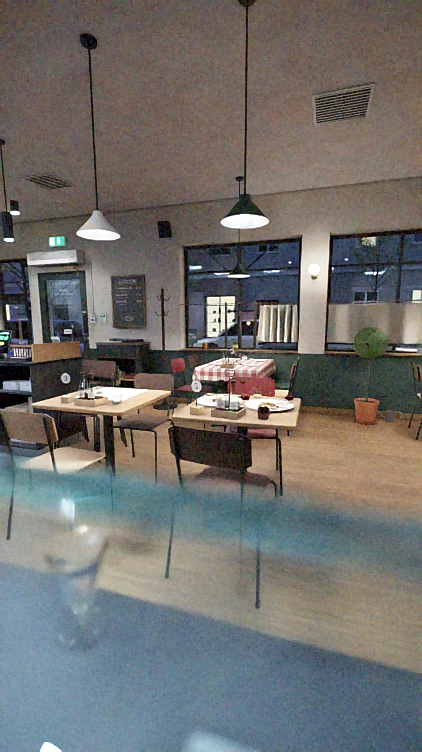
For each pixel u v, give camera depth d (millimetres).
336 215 4516
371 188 4350
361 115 2944
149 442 3765
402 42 2181
